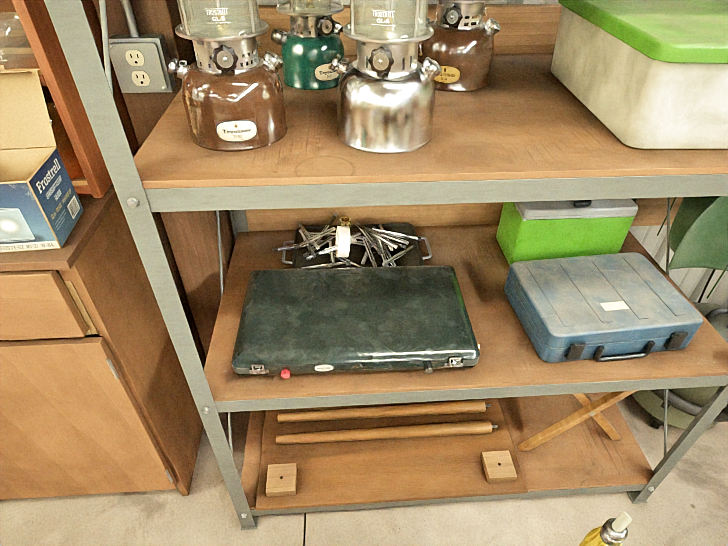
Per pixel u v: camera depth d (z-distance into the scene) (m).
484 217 1.467
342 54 0.943
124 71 0.947
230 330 1.121
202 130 0.716
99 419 1.130
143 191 0.659
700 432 1.191
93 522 1.376
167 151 0.726
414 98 0.686
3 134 0.858
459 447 1.420
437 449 1.415
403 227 1.441
